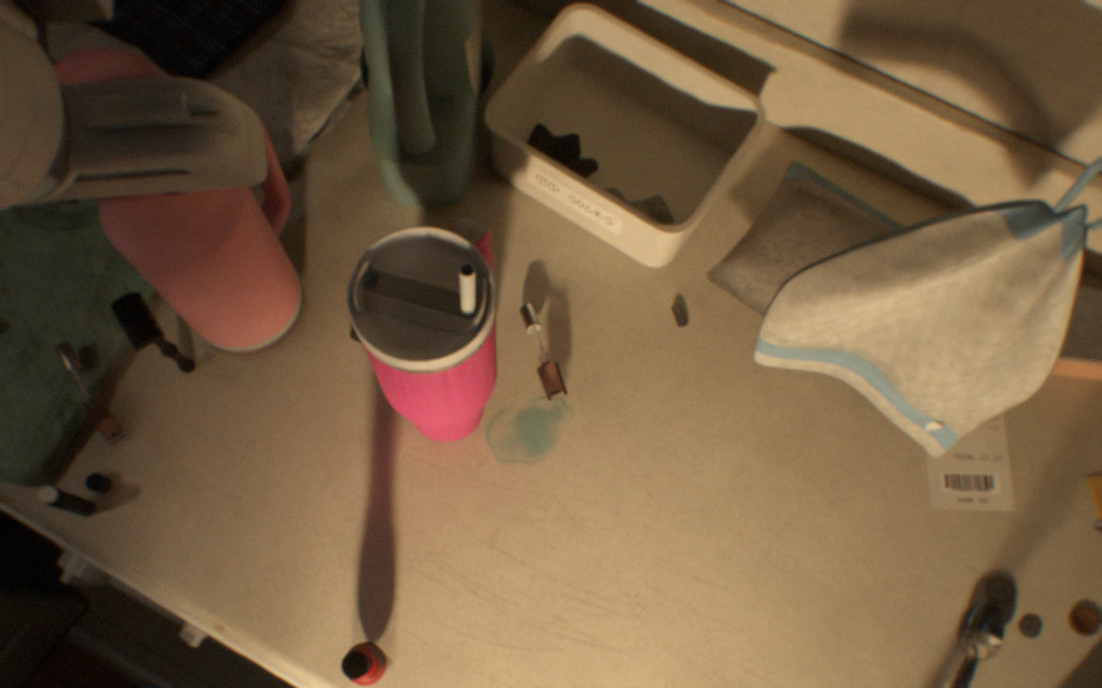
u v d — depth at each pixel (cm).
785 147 76.8
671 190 75.4
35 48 31.6
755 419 70.6
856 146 74.4
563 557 67.8
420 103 60.8
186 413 70.7
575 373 71.6
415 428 70.4
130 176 39.1
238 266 57.3
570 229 74.8
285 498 68.9
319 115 72.7
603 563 67.7
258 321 65.0
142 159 36.0
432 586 67.2
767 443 70.1
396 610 66.8
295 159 74.5
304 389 71.2
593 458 69.8
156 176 39.1
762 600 67.0
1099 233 69.3
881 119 70.3
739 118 71.8
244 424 70.4
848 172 76.2
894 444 70.1
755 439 70.2
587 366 71.7
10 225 73.4
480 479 69.3
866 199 75.5
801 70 70.0
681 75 71.5
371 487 69.2
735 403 70.9
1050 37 58.7
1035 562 67.8
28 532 158.6
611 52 74.3
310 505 68.8
